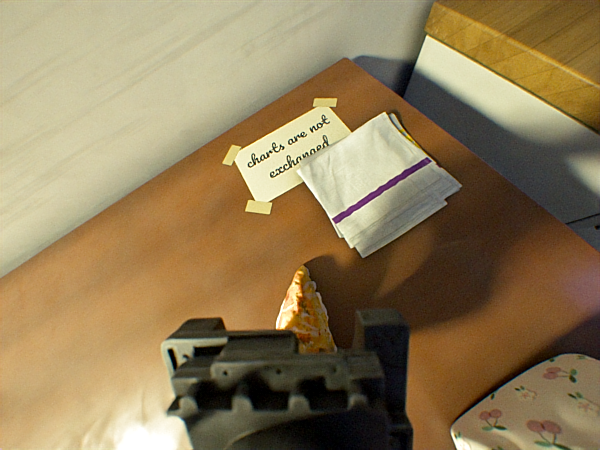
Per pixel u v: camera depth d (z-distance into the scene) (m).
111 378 0.209
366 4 0.271
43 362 0.227
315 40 0.274
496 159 0.364
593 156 0.257
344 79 0.288
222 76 0.248
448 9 0.300
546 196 0.329
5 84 0.162
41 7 0.144
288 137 0.270
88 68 0.181
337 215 0.211
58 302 0.249
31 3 0.140
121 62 0.190
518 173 0.346
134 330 0.221
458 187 0.209
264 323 0.201
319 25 0.261
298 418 0.064
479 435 0.131
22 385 0.222
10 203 0.229
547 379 0.137
